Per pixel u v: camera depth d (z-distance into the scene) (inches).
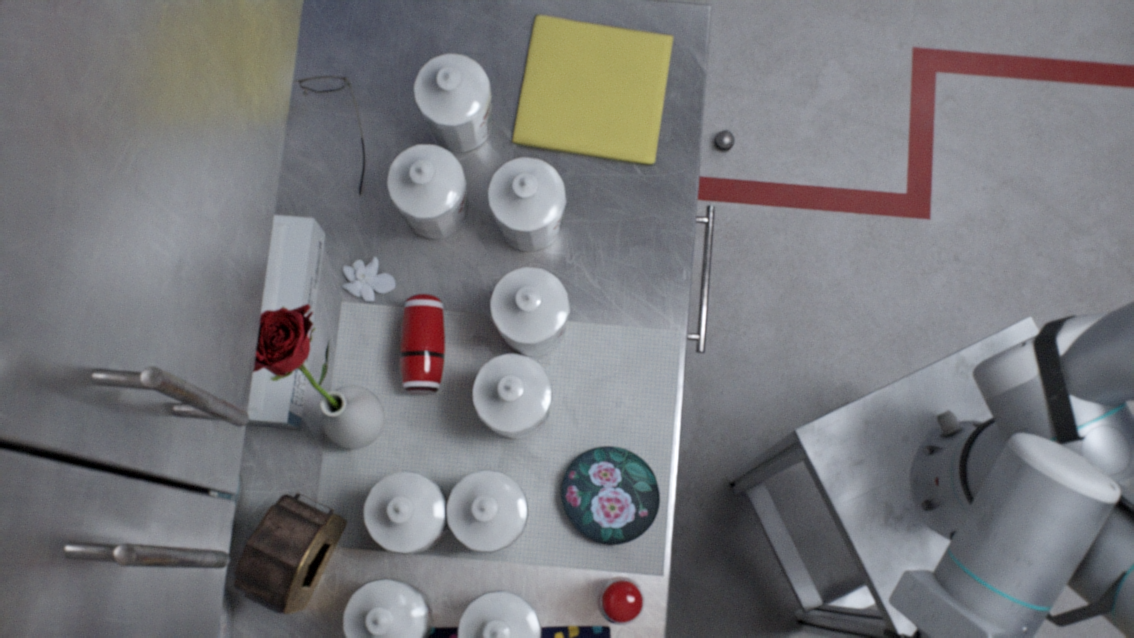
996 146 100.02
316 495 59.92
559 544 59.47
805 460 65.96
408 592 54.87
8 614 24.26
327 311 61.51
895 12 102.06
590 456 59.16
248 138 37.37
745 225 98.89
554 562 59.32
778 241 98.66
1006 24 101.86
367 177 62.73
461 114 58.74
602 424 60.49
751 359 96.99
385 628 53.34
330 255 62.02
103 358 27.85
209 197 34.22
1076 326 48.53
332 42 64.01
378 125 63.21
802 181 99.53
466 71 58.90
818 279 98.11
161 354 31.52
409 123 63.23
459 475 60.06
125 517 30.01
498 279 61.78
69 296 25.79
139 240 29.38
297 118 63.29
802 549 94.40
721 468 95.49
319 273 61.73
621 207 62.43
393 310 61.50
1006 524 41.37
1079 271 98.19
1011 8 102.11
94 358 27.35
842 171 99.67
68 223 25.45
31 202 23.75
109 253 27.68
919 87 100.89
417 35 64.07
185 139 31.92
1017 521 41.15
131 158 28.47
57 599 26.49
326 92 63.53
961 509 59.89
